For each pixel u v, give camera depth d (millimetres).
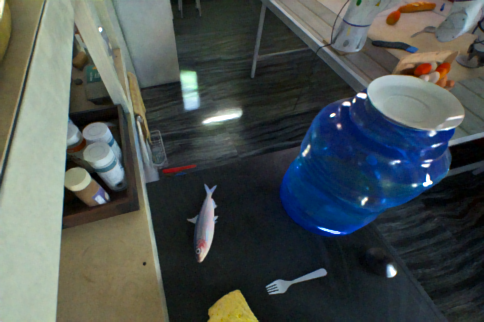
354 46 1140
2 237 104
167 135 1862
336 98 2099
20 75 159
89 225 486
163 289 459
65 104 216
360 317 433
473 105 945
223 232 528
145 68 2064
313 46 1279
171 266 487
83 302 406
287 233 525
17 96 146
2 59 164
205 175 616
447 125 284
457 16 832
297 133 1860
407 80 335
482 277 1249
